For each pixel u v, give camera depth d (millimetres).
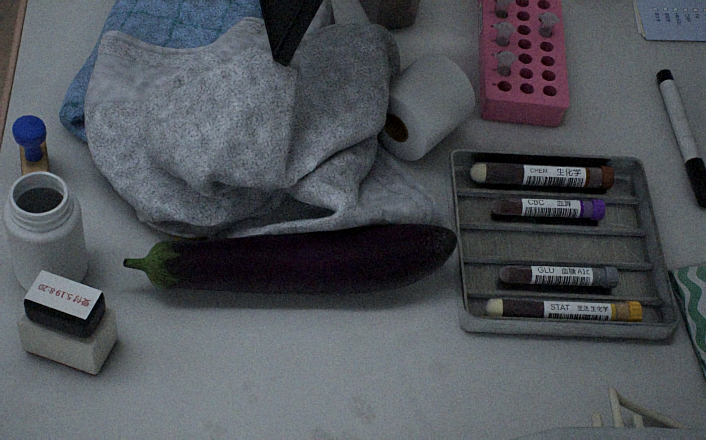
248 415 750
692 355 817
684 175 914
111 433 733
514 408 776
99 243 814
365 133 825
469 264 837
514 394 782
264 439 742
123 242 817
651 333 810
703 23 1015
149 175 808
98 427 734
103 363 760
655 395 795
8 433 726
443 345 798
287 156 776
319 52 858
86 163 853
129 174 807
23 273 766
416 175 883
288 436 745
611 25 1004
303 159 795
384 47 863
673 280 852
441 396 775
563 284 828
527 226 855
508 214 867
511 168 874
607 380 797
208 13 912
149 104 789
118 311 784
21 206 765
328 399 764
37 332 727
